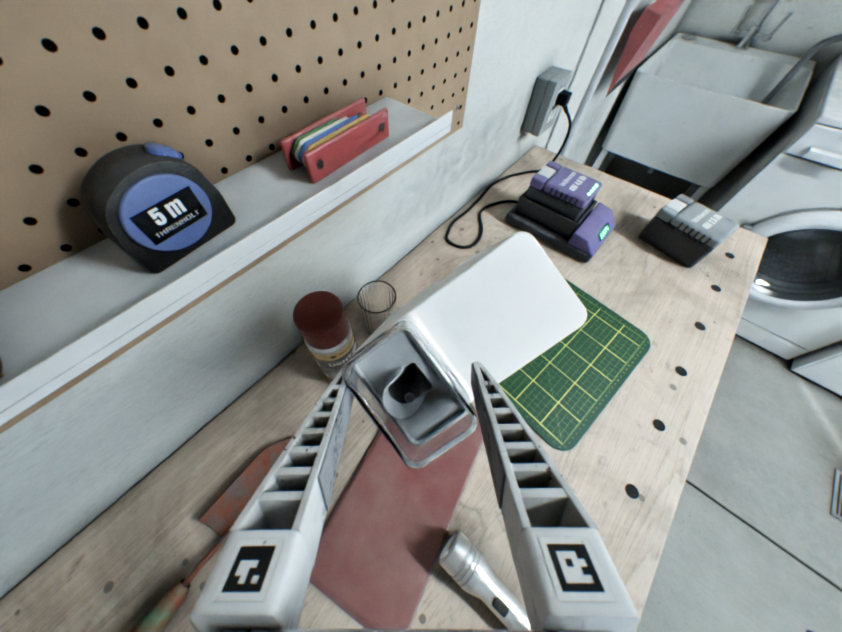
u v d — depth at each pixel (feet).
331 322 1.218
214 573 0.327
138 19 0.636
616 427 1.624
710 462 4.177
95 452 1.224
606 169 7.127
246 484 1.450
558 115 3.147
